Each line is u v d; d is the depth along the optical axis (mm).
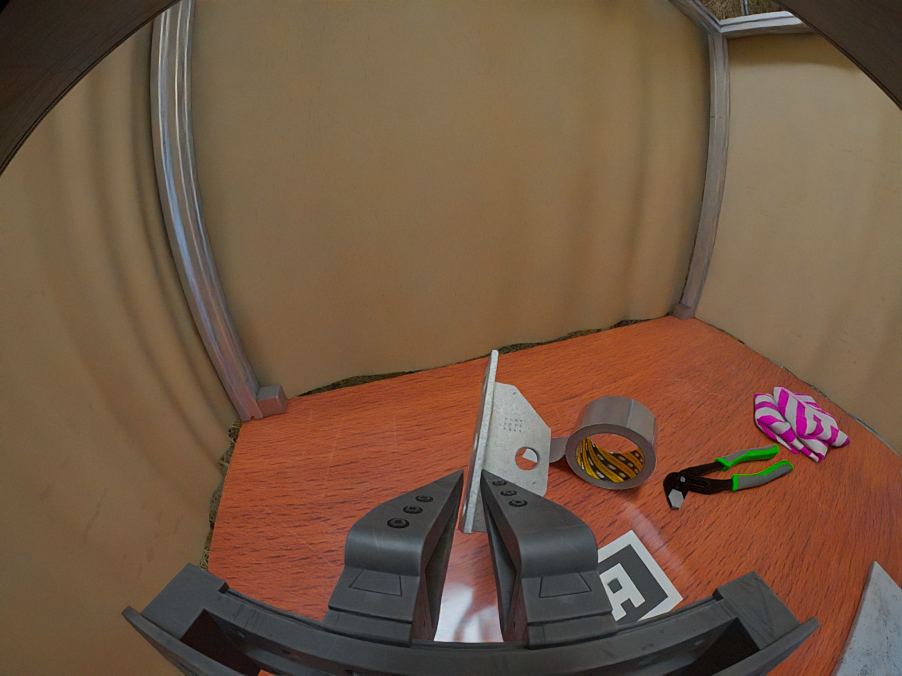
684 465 300
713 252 606
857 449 215
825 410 318
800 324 412
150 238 209
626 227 527
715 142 463
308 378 446
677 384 447
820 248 325
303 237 352
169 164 192
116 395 143
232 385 349
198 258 256
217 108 206
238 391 363
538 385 466
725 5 368
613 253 550
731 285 584
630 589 186
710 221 556
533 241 482
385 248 398
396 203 368
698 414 376
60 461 68
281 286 363
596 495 284
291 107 258
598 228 516
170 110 156
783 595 119
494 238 449
